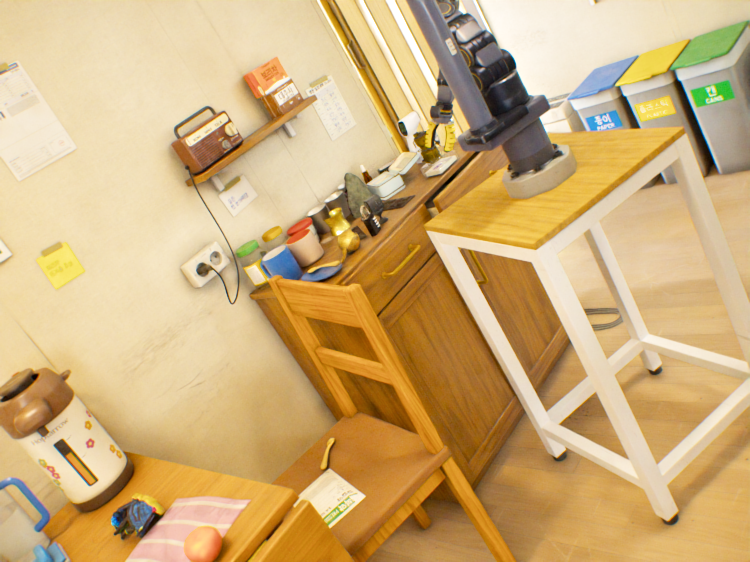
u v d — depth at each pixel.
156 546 1.316
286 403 2.143
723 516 1.639
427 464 1.615
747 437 1.792
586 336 1.491
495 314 2.184
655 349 2.069
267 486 1.301
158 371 1.885
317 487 1.730
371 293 1.857
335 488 1.690
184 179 1.976
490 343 1.923
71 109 1.784
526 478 2.071
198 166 1.917
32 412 1.431
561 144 1.794
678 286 2.481
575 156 1.678
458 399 2.054
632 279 2.665
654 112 2.976
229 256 2.052
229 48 2.104
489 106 1.560
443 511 2.130
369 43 4.171
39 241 1.710
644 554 1.662
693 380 2.060
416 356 1.956
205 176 1.906
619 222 3.089
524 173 1.610
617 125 3.111
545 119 3.325
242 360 2.055
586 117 3.172
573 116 3.296
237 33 2.127
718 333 2.174
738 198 2.764
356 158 2.402
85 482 1.543
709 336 2.183
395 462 1.679
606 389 1.535
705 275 2.455
